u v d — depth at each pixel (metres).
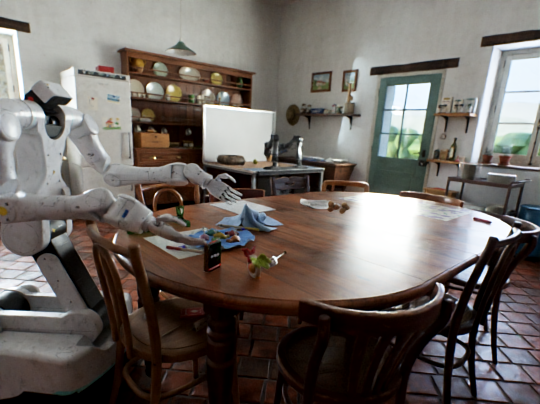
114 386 1.376
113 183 1.632
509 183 3.625
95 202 1.042
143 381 1.644
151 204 4.938
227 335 1.082
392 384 1.060
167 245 1.306
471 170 3.853
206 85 5.536
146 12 4.799
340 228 1.690
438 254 1.382
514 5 3.732
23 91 4.133
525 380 1.799
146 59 4.713
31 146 1.213
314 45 5.792
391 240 1.537
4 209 1.071
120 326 1.321
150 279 1.040
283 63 6.372
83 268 1.442
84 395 1.308
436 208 2.329
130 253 0.946
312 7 5.723
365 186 3.047
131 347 1.140
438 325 0.988
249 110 5.374
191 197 5.327
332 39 5.512
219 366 1.102
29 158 1.238
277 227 1.645
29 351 1.243
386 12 4.798
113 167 1.628
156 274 1.048
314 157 5.531
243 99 6.092
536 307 2.630
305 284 1.036
